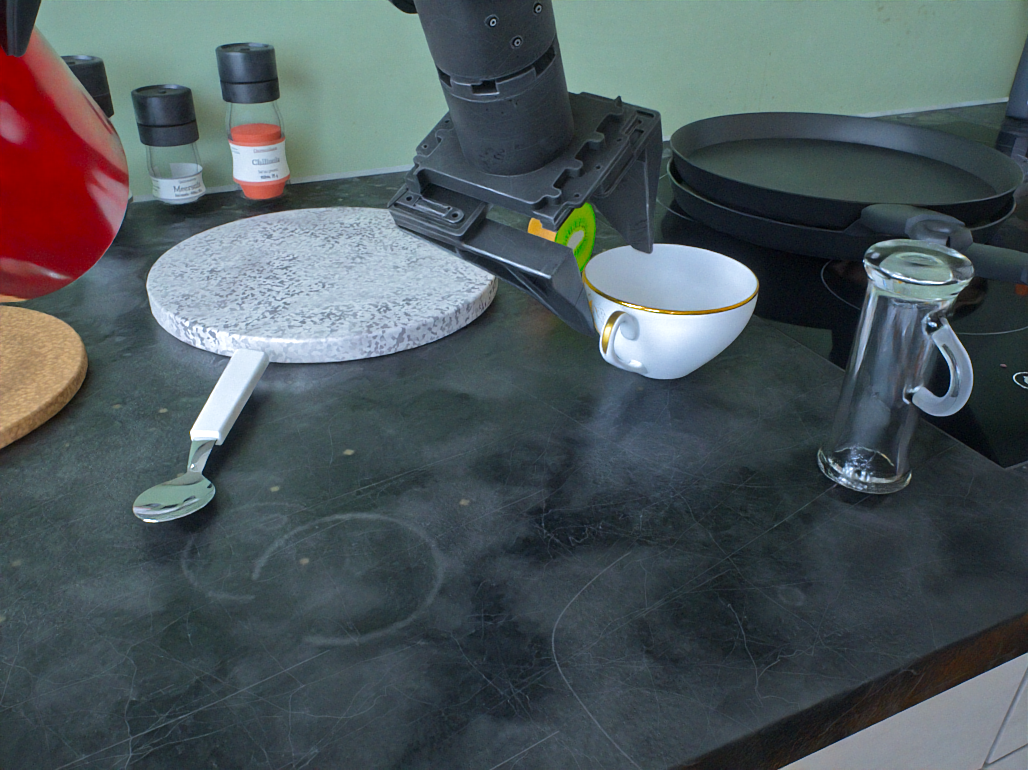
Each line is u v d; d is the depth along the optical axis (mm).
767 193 645
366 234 642
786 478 419
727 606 345
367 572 357
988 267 502
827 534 384
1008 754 479
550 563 364
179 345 523
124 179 235
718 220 689
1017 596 353
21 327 517
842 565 367
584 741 290
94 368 497
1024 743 477
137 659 316
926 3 1018
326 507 393
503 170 423
